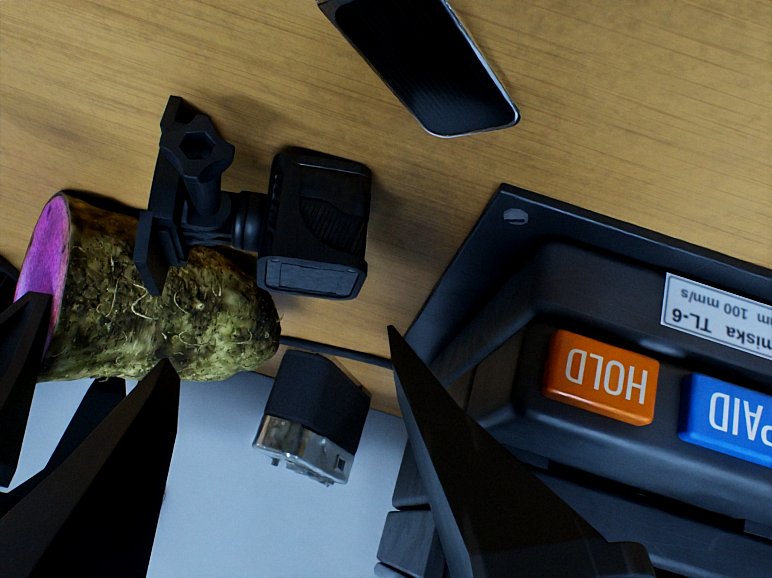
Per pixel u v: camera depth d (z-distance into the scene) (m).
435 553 0.220
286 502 0.539
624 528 0.212
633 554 0.098
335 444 0.460
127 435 0.141
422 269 0.267
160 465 0.156
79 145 0.250
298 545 0.528
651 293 0.197
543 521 0.103
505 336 0.219
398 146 0.190
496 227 0.210
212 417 0.554
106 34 0.180
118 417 0.145
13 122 0.248
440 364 0.323
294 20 0.154
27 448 0.524
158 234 0.188
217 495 0.533
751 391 0.184
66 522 0.118
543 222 0.199
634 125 0.155
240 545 0.522
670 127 0.152
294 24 0.156
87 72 0.201
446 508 0.115
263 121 0.198
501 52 0.145
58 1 0.173
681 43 0.130
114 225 0.278
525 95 0.156
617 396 0.177
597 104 0.152
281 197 0.193
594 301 0.193
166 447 0.159
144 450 0.148
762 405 0.183
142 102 0.208
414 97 0.162
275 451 0.409
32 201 0.324
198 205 0.188
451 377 0.290
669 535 0.214
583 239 0.202
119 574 0.135
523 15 0.134
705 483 0.187
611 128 0.158
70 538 0.119
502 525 0.104
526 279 0.207
